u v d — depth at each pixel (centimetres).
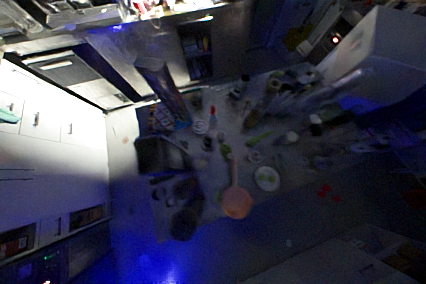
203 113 70.3
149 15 96.4
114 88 139.0
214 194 56.4
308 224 129.0
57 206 87.3
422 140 100.3
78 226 105.6
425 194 130.9
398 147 112.1
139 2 90.3
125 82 166.3
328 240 123.3
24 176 77.2
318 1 166.2
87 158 120.3
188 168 53.2
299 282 92.1
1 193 67.1
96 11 92.9
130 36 103.8
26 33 87.6
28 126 86.9
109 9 93.6
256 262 118.0
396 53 56.0
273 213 131.9
